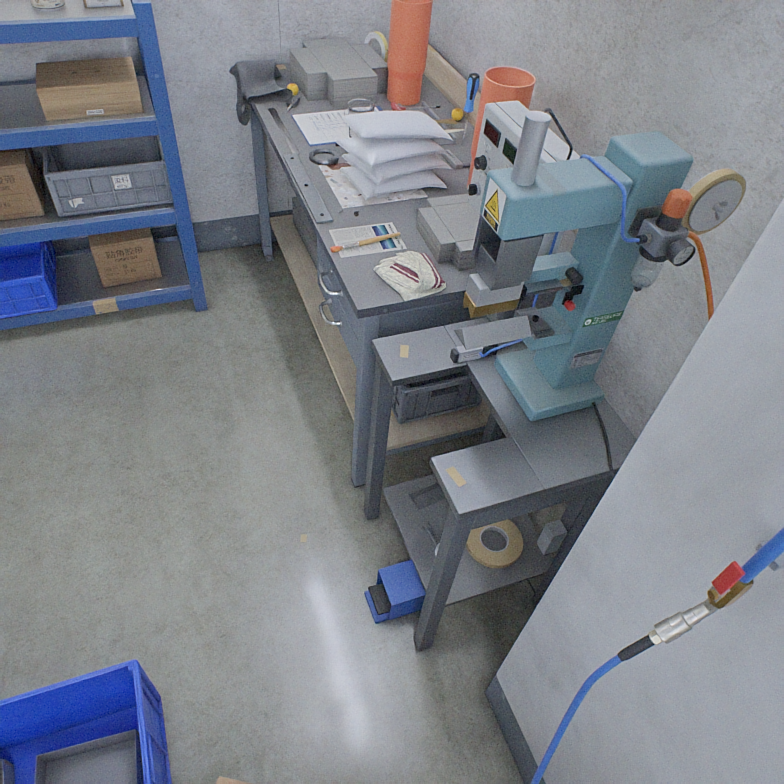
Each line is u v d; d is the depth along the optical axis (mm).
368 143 1725
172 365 2434
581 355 1297
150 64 1914
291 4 2302
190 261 2461
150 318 2603
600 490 1361
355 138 1756
